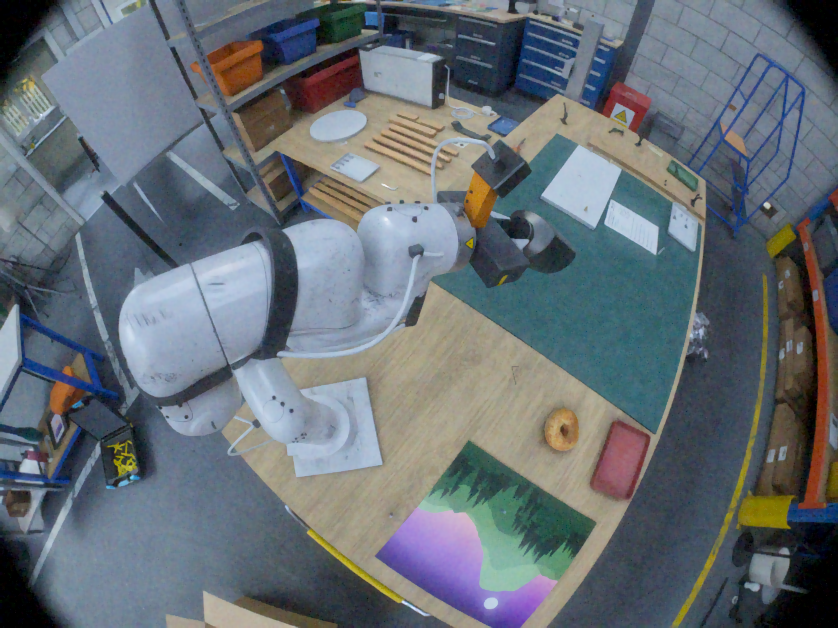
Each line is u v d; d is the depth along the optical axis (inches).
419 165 50.65
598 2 64.67
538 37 80.55
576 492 22.48
